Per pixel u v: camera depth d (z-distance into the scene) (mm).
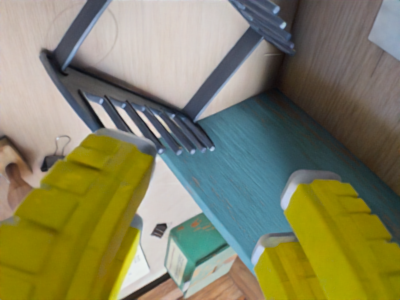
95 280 56
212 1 326
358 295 69
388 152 393
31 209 62
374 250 79
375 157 414
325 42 406
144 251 645
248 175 402
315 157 431
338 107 434
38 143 310
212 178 394
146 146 93
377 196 399
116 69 312
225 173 400
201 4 320
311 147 442
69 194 70
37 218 61
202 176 394
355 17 353
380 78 361
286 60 477
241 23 375
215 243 637
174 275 723
